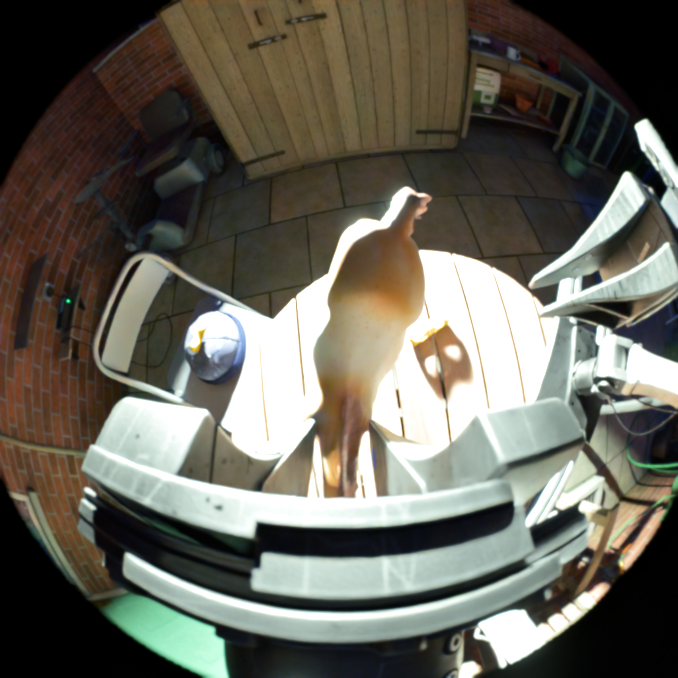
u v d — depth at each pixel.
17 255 0.391
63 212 0.734
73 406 0.829
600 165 1.281
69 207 0.779
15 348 0.411
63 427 0.703
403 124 1.308
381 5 0.415
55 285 0.767
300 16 0.485
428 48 0.705
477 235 1.288
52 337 0.742
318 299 0.515
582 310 0.129
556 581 0.368
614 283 0.089
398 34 0.631
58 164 0.518
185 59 0.550
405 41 0.677
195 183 1.511
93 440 0.914
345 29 0.609
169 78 0.896
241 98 0.972
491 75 0.945
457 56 0.720
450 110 1.159
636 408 0.400
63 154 0.522
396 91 1.052
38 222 0.522
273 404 0.473
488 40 0.634
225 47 0.582
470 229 1.302
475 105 1.279
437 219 1.343
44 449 0.436
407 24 0.545
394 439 0.093
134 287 0.620
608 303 0.108
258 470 0.052
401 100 1.119
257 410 0.473
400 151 1.533
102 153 0.934
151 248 1.344
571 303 0.119
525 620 0.075
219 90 0.867
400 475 0.070
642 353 0.187
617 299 0.088
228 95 0.923
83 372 0.969
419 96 1.078
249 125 1.181
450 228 1.318
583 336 0.363
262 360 0.498
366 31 0.624
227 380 0.768
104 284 1.214
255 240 1.465
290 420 0.461
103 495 0.810
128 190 1.358
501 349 0.441
